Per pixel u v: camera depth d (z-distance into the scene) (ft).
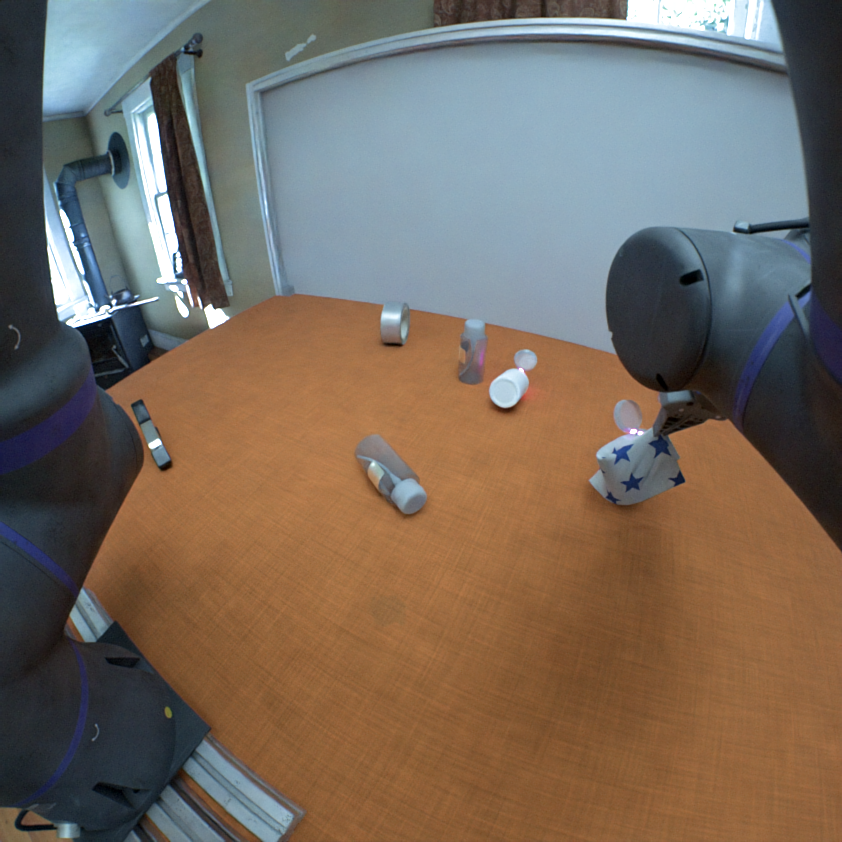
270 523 1.661
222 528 1.623
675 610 1.210
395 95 2.457
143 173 5.997
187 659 1.094
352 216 3.433
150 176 6.174
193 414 2.387
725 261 0.428
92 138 6.095
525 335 3.279
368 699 1.046
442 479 1.890
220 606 1.298
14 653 0.400
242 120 4.303
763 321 0.365
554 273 2.884
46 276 0.501
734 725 0.778
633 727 0.879
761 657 0.947
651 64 1.504
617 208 2.300
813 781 0.513
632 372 0.661
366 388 2.585
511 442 2.107
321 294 4.270
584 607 1.288
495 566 1.477
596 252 2.596
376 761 0.872
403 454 2.045
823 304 0.205
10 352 0.447
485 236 2.975
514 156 2.424
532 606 1.316
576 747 0.863
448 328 3.391
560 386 2.582
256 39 3.308
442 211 3.004
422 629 1.264
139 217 7.034
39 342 0.518
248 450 2.080
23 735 0.342
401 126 2.633
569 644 1.172
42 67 0.274
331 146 3.013
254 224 5.531
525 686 1.063
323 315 3.755
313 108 2.802
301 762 0.852
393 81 2.374
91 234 7.518
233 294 6.919
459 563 1.496
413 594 1.385
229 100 4.135
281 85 2.731
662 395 1.132
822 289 0.199
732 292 0.414
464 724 0.971
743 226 0.554
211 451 2.072
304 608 1.324
